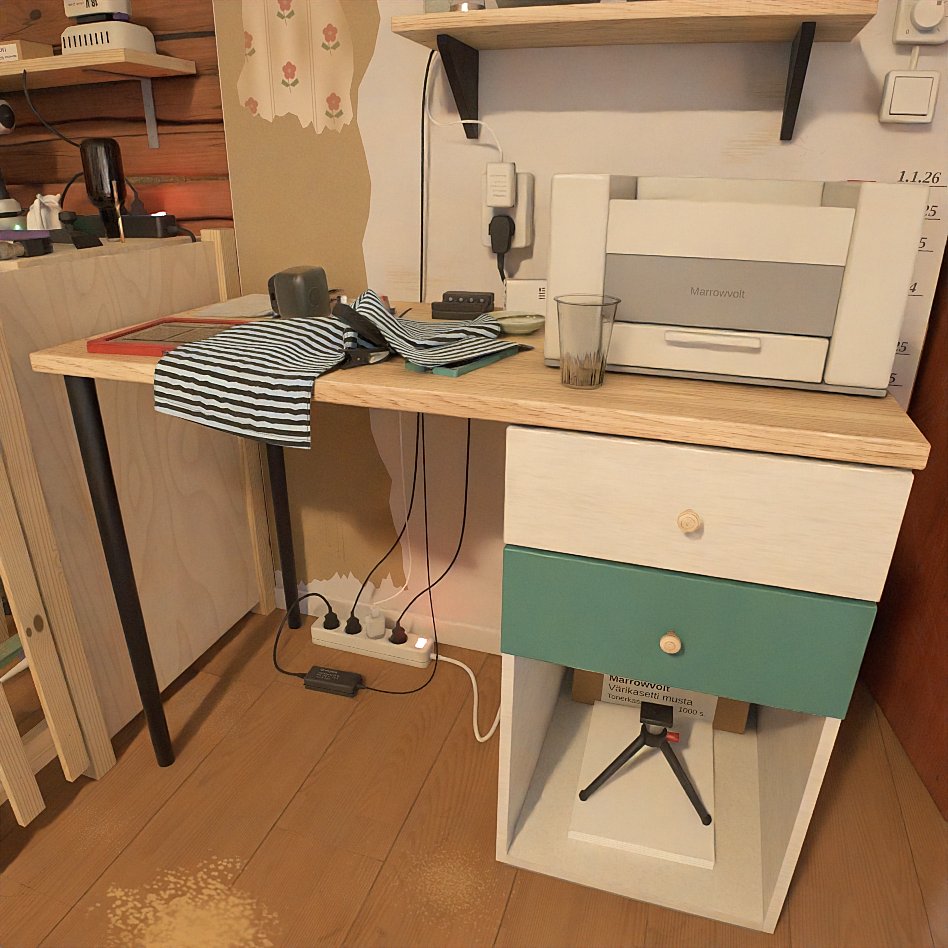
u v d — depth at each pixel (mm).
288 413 792
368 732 1297
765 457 659
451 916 965
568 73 1058
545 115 1091
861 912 959
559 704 1301
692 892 947
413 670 1464
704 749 1173
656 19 844
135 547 1220
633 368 795
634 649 783
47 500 1030
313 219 1280
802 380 737
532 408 711
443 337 911
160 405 852
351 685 1375
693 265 733
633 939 933
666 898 940
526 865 1000
